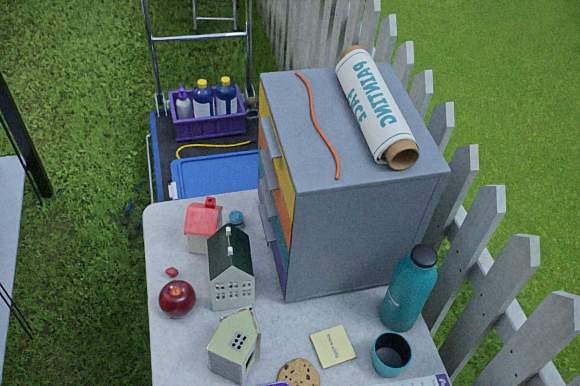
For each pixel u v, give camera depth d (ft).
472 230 3.620
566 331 2.856
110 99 8.709
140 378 5.855
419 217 3.459
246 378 3.566
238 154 6.409
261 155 3.636
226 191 6.046
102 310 6.278
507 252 3.262
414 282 3.372
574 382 2.861
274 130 3.339
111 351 6.025
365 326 3.875
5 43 9.451
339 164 3.083
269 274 4.095
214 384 3.526
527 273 3.119
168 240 4.230
